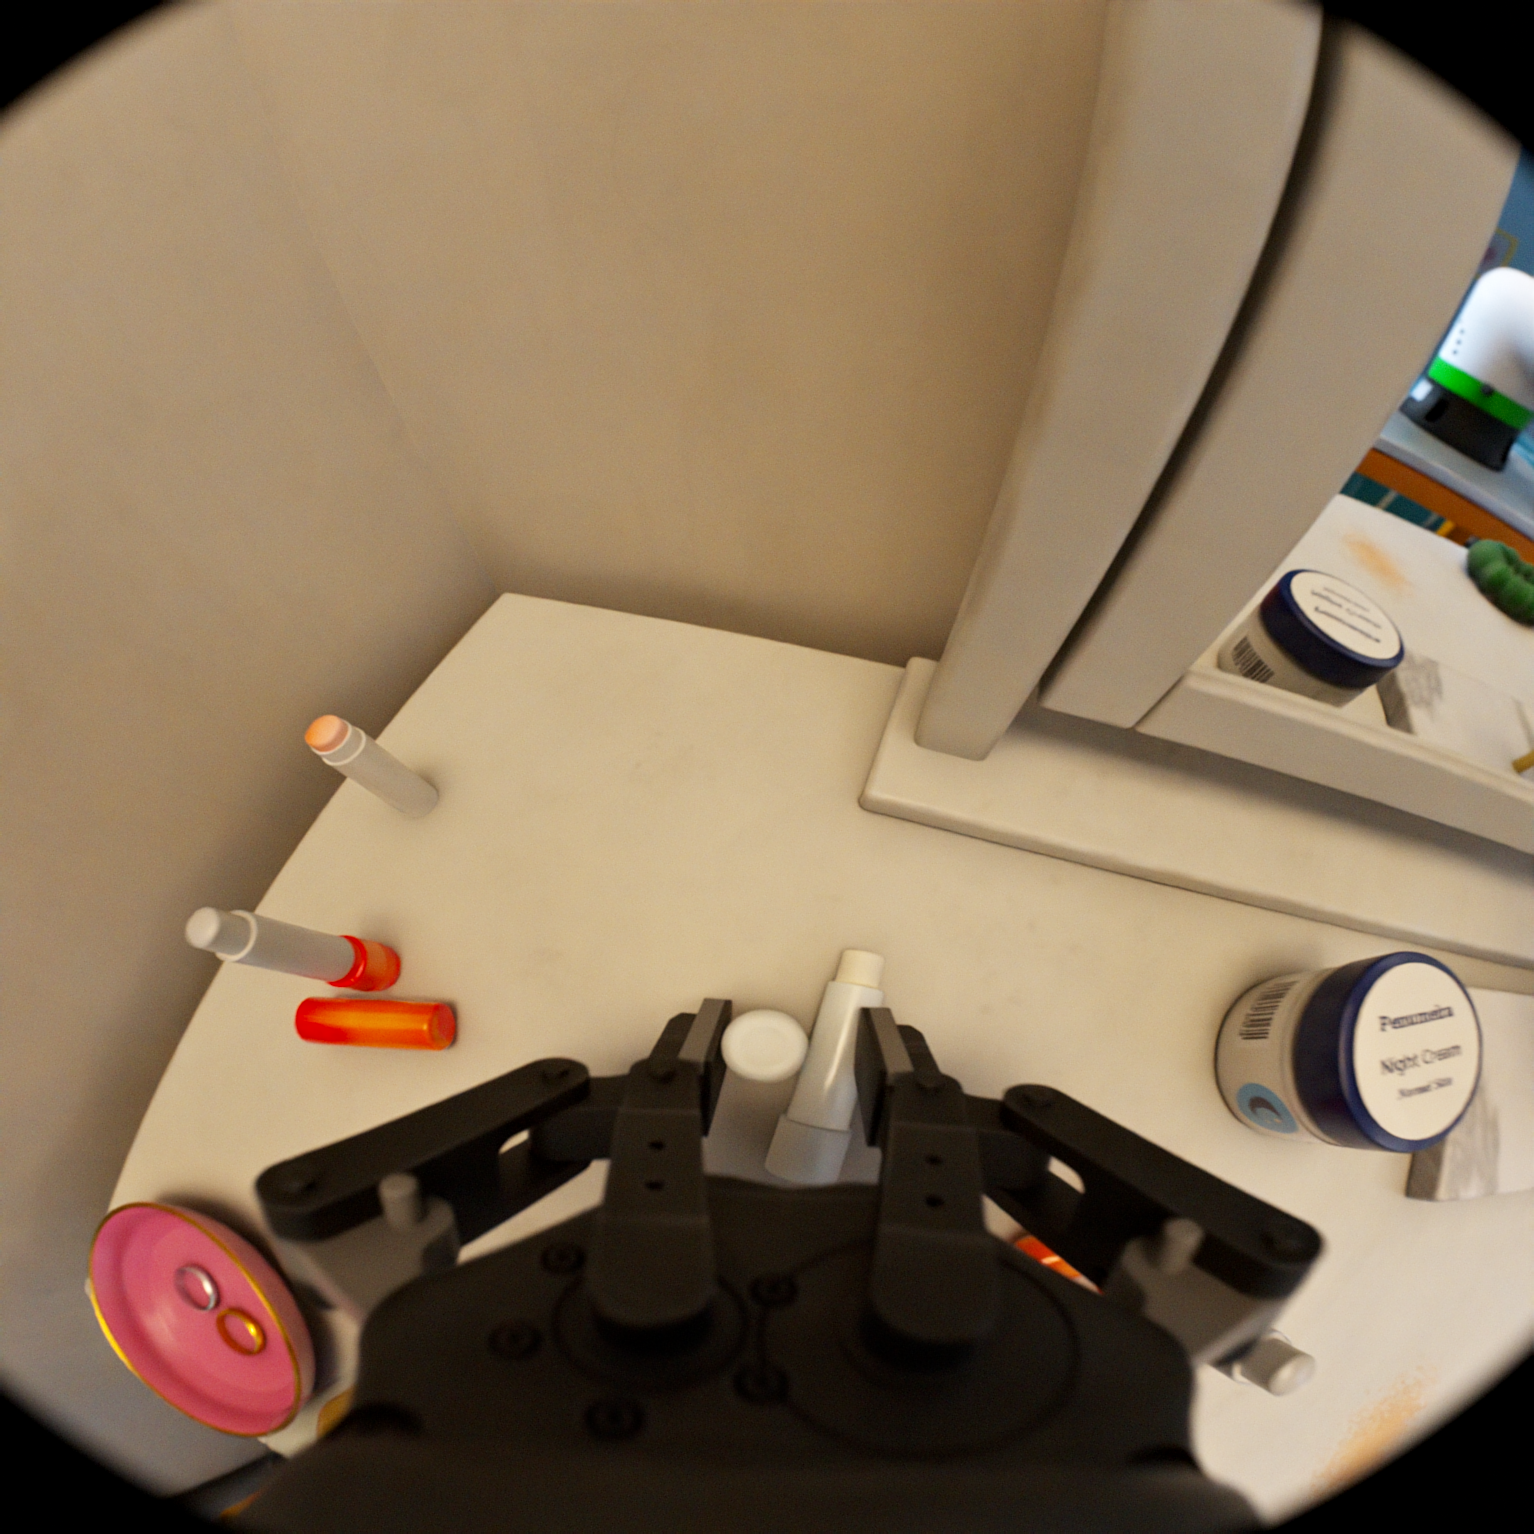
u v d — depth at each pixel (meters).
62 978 0.126
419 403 0.190
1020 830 0.170
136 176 0.058
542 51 0.063
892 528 0.188
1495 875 0.137
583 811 0.198
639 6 0.051
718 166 0.092
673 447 0.184
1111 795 0.174
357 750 0.160
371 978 0.154
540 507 0.232
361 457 0.191
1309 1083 0.096
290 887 0.185
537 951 0.171
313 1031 0.141
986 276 0.102
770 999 0.160
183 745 0.164
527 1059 0.152
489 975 0.167
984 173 0.078
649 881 0.182
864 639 0.248
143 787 0.152
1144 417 0.072
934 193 0.086
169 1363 0.068
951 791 0.179
